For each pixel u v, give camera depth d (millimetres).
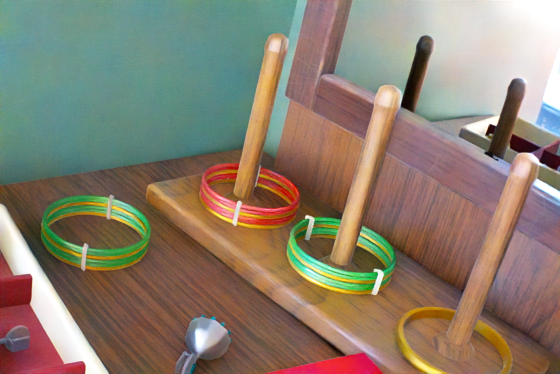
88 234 442
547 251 425
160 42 519
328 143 545
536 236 414
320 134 549
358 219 421
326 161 549
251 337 386
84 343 311
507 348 387
